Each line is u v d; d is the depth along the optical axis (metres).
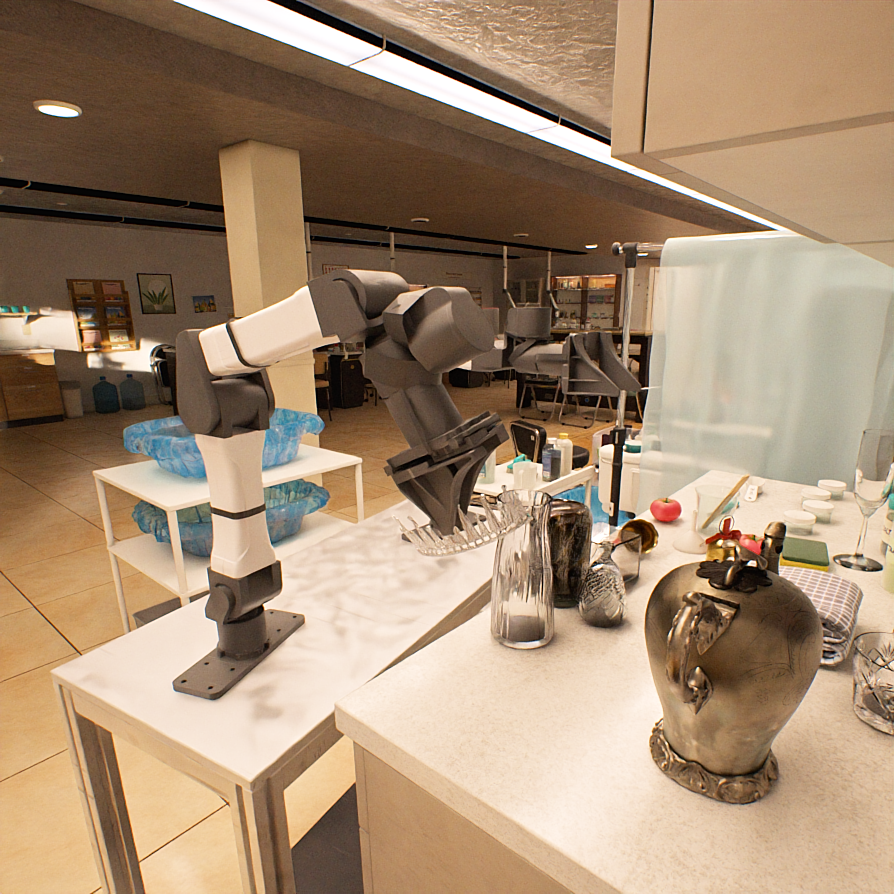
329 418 6.760
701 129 0.284
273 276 3.160
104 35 1.961
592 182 4.461
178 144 3.008
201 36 2.138
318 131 2.814
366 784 0.618
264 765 0.599
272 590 0.760
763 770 0.506
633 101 0.302
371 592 0.970
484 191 4.326
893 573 0.850
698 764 0.505
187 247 7.789
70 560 2.959
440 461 0.542
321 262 9.417
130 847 0.848
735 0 0.264
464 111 2.992
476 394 8.547
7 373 6.137
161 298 7.645
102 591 2.632
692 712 0.471
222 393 0.657
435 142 3.181
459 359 0.500
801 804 0.493
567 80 2.586
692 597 0.408
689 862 0.442
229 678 0.727
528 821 0.478
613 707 0.616
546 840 0.461
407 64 2.276
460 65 2.418
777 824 0.474
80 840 1.390
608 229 6.498
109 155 3.208
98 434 5.961
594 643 0.735
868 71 0.240
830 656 0.677
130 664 0.771
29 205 5.542
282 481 1.788
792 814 0.483
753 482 1.339
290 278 3.241
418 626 0.866
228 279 8.296
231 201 3.130
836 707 0.613
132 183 3.927
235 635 0.759
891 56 0.234
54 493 4.044
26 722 1.791
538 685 0.653
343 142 3.007
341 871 1.070
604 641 0.739
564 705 0.620
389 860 0.622
